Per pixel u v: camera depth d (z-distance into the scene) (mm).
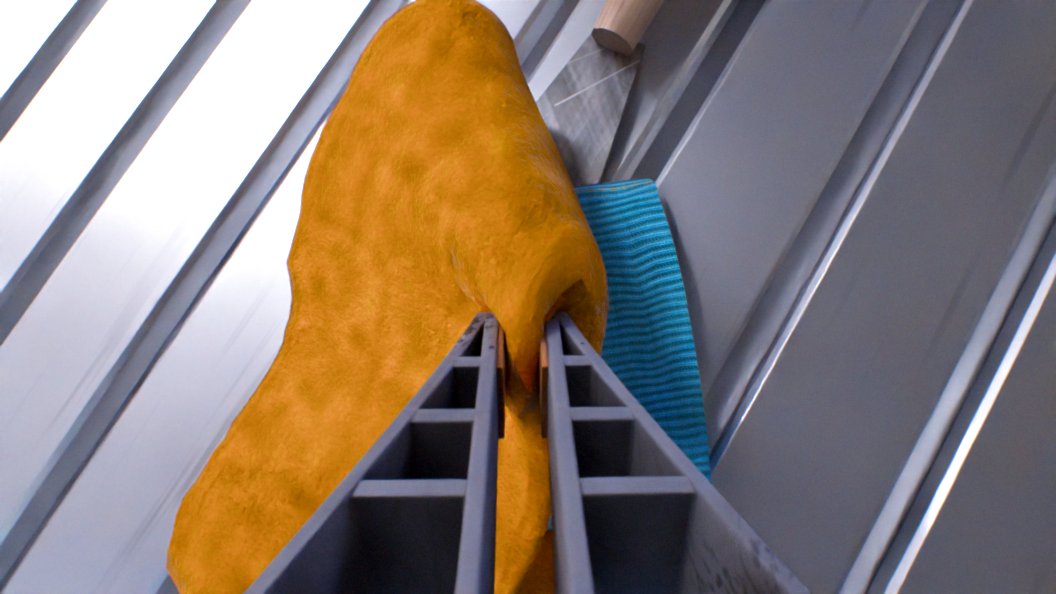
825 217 179
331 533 73
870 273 163
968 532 147
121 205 196
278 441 151
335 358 155
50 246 200
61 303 191
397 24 147
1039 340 154
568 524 71
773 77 178
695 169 175
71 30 219
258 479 149
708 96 180
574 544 69
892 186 167
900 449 153
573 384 107
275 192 191
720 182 173
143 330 187
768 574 65
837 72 176
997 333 167
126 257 192
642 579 84
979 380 162
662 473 85
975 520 147
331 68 199
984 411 153
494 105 134
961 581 145
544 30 202
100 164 201
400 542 80
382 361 147
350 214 152
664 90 181
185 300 194
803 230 179
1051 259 160
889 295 161
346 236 153
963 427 156
